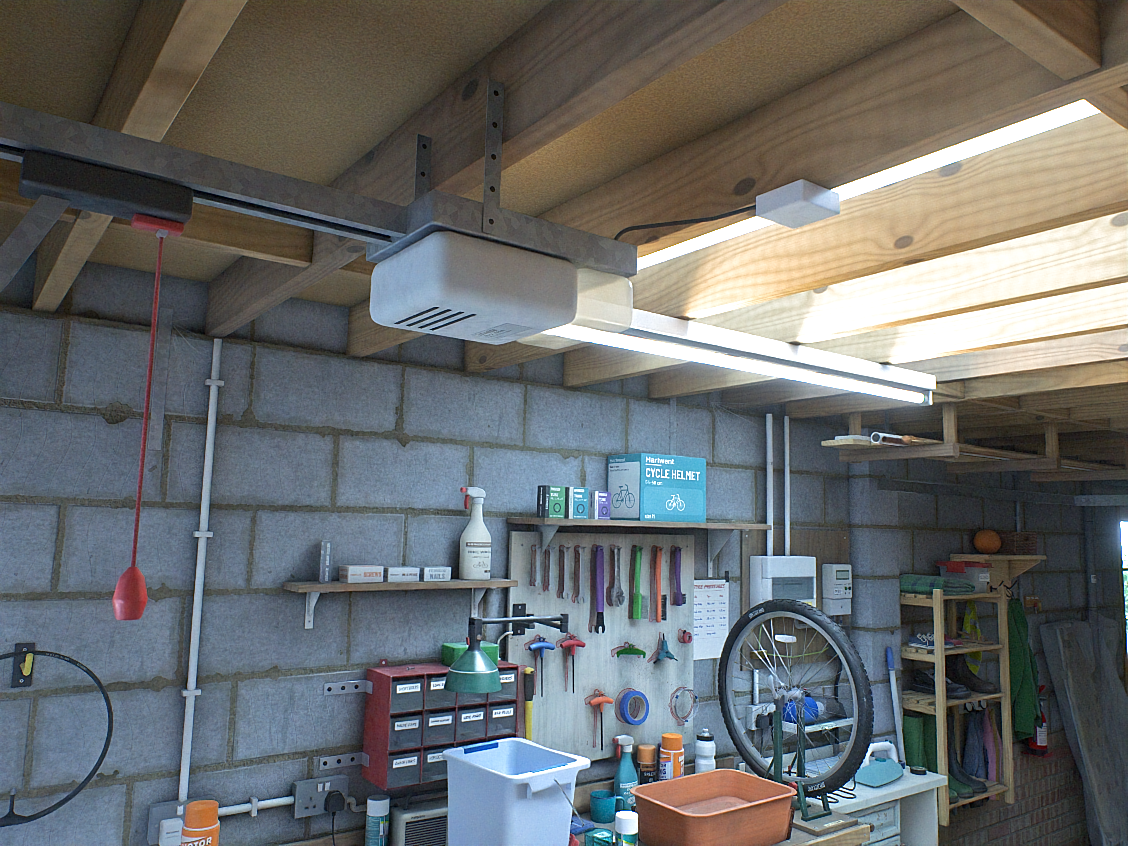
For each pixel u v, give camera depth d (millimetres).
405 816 2370
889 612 3843
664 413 3271
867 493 3839
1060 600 5031
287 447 2403
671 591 3162
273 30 1126
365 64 1204
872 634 3757
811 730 3428
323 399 2477
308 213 1028
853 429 3511
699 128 1372
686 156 1422
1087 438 4237
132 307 2224
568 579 2851
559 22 1028
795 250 1730
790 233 1745
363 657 2483
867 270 1607
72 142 877
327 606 2433
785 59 1165
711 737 3110
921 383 2590
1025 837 4574
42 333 2073
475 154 1169
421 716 2408
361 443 2534
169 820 2100
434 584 2494
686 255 1989
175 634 2192
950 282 1884
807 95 1226
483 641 2660
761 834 2582
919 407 3668
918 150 1100
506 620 2364
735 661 3181
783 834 2645
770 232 1788
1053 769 4814
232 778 2244
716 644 3327
